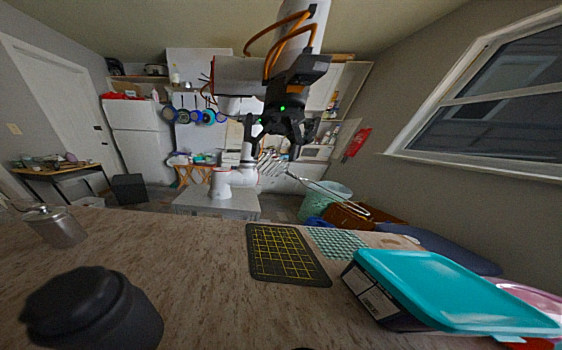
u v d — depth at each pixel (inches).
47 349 8.15
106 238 16.46
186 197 34.02
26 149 59.55
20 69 54.57
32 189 61.03
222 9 48.37
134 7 49.18
